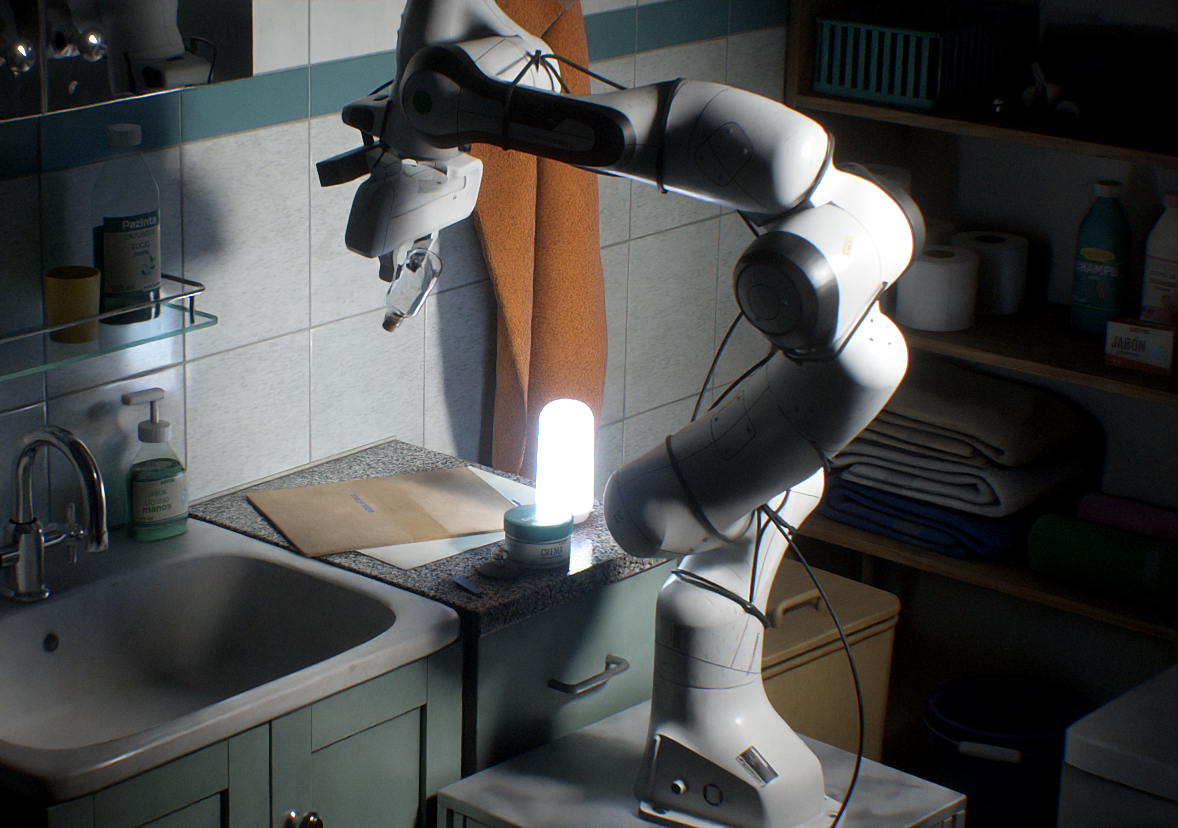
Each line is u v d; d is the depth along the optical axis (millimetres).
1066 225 3978
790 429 2624
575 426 3100
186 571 3038
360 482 3267
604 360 3457
